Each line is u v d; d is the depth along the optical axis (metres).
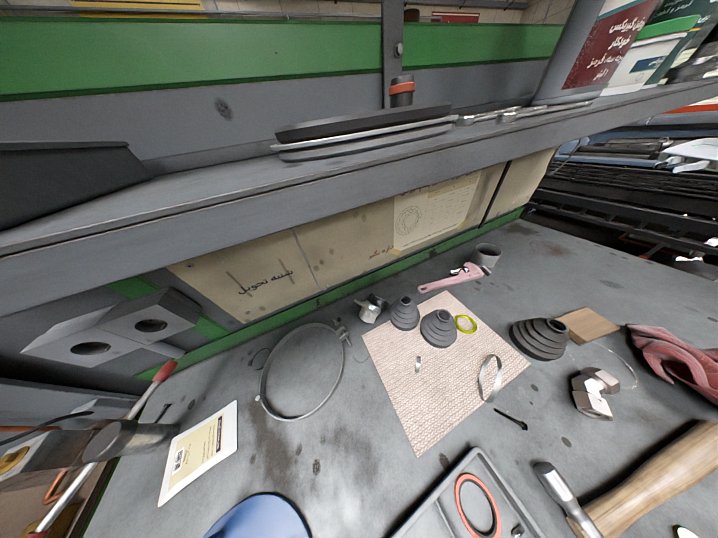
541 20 2.342
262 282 0.353
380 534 0.224
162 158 0.190
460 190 0.454
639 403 0.284
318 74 0.231
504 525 0.216
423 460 0.267
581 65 0.226
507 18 2.428
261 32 0.190
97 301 0.276
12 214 0.078
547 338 0.319
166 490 0.265
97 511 0.269
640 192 1.057
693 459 0.224
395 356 0.385
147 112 0.191
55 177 0.098
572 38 0.222
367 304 0.438
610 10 0.196
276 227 0.095
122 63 0.166
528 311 0.430
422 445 0.277
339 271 0.437
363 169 0.097
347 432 0.302
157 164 0.191
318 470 0.273
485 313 0.441
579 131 0.171
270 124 0.241
